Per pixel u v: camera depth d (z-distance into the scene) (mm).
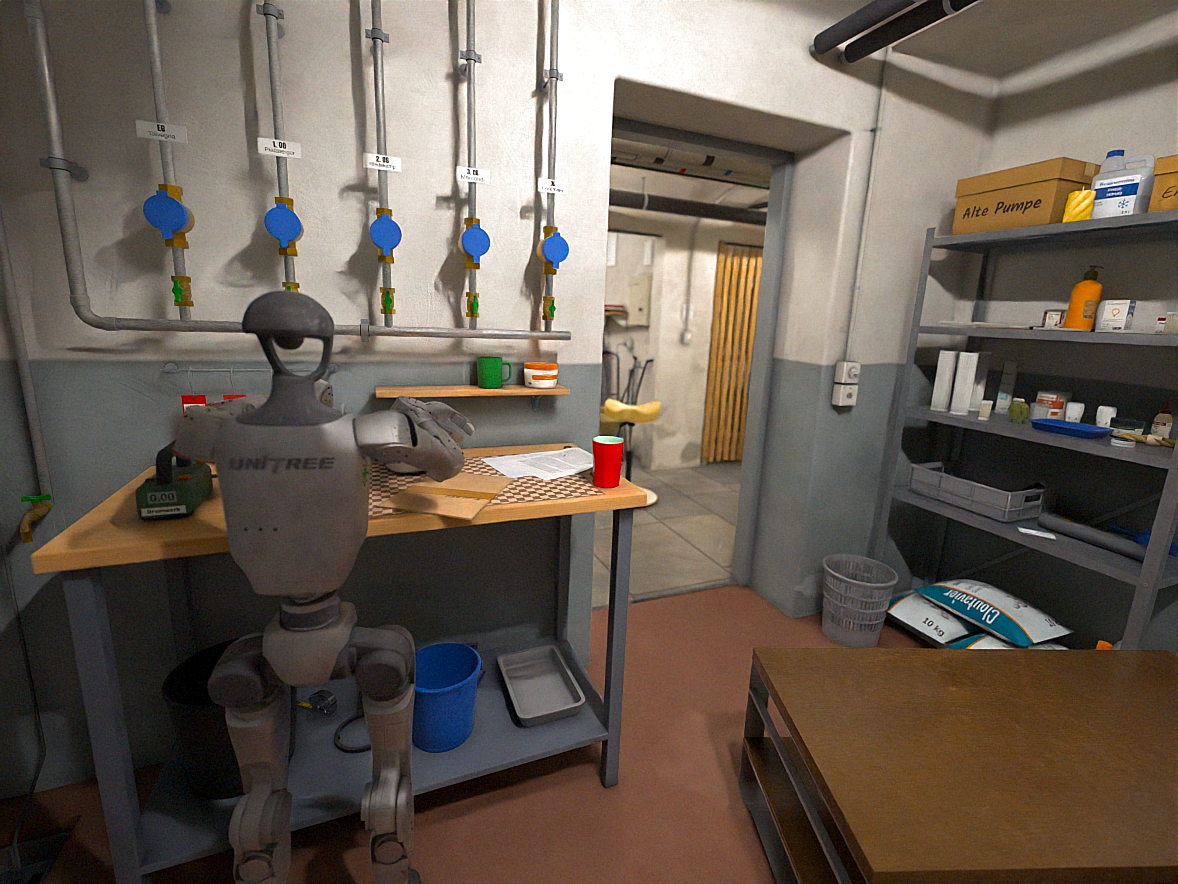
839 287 2153
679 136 2085
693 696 1904
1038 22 1842
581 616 2002
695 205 3806
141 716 1500
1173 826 976
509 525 1812
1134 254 1877
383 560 1672
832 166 2125
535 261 1665
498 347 1675
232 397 1374
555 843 1355
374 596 1684
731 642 2234
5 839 1323
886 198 2155
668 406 4642
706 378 4735
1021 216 1885
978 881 888
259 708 970
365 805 1018
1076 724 1221
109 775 1026
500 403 1715
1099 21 1822
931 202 2254
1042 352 2147
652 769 1589
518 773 1555
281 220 1259
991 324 2082
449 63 1462
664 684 1960
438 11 1427
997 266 2286
